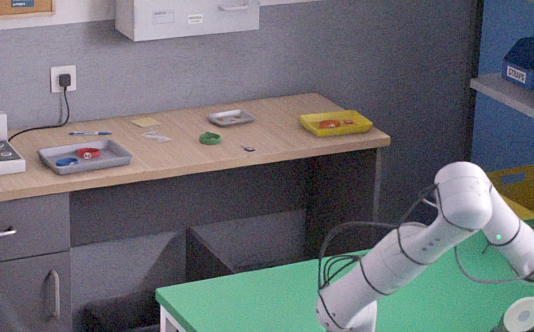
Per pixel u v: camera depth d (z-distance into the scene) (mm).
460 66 5191
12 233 3987
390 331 3280
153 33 4395
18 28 4375
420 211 5329
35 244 4078
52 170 4133
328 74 4943
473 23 4392
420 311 3384
